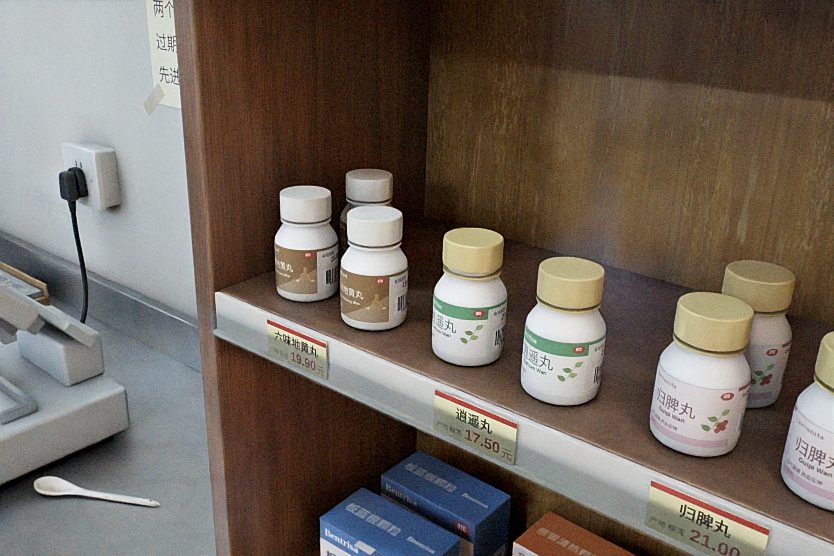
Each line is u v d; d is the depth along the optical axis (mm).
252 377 665
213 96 564
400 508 733
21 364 989
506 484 826
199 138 566
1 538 804
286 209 575
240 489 688
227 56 564
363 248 534
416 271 659
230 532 692
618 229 669
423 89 745
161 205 1104
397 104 721
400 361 514
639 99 627
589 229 686
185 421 1010
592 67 644
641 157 639
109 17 1060
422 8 715
